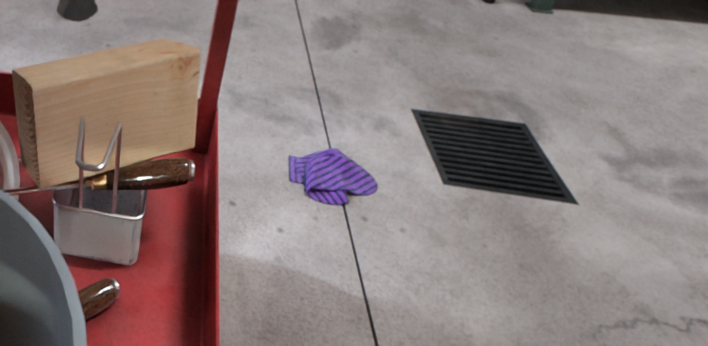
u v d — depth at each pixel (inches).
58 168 20.58
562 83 47.63
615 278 32.63
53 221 24.69
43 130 19.61
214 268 20.01
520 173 39.31
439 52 51.34
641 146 41.49
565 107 45.08
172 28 54.55
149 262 23.03
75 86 19.27
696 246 34.43
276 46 52.06
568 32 54.15
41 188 20.71
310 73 48.69
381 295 31.72
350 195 37.63
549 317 30.69
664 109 44.91
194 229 24.37
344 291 31.92
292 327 30.19
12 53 51.03
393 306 31.19
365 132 42.64
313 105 45.20
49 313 10.01
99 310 20.70
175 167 21.31
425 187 38.22
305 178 38.45
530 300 31.50
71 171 20.85
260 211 36.52
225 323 30.36
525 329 30.14
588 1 59.07
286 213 36.39
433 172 39.33
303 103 45.40
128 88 20.08
